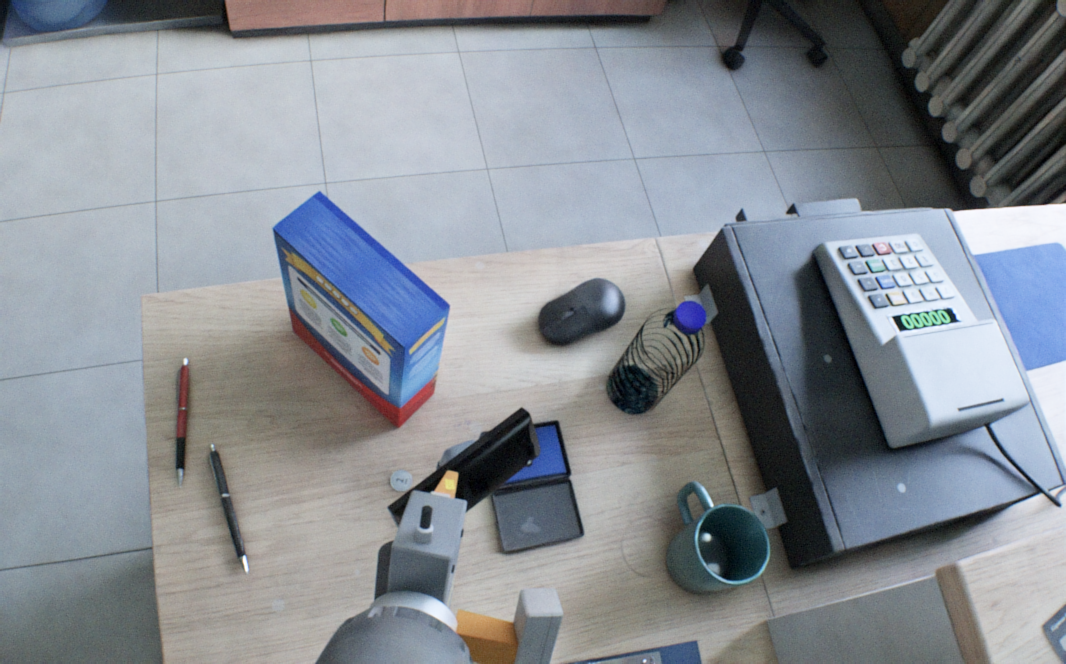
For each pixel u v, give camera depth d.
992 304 0.948
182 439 0.784
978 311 0.938
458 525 0.528
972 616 0.530
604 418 0.893
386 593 0.538
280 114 1.901
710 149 2.116
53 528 1.417
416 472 0.827
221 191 1.783
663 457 0.887
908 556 0.894
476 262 0.944
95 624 1.365
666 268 0.993
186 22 1.950
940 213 0.994
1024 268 1.120
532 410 0.881
